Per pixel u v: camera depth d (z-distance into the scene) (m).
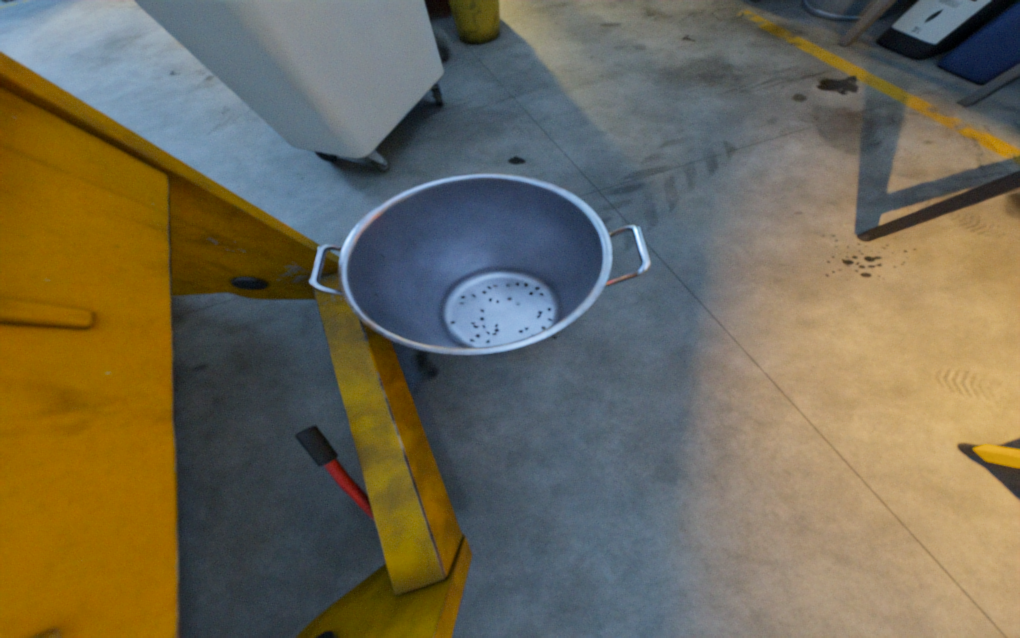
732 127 0.827
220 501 0.558
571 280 0.481
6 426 0.115
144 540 0.133
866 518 0.467
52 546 0.111
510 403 0.583
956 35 0.804
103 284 0.169
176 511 0.148
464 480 0.536
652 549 0.474
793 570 0.450
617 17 1.100
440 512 0.390
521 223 0.443
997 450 0.453
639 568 0.466
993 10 0.753
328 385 0.630
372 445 0.392
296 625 0.475
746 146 0.795
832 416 0.526
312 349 0.667
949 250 0.630
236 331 0.703
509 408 0.579
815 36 0.955
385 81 0.703
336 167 0.904
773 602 0.438
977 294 0.589
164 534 0.140
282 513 0.541
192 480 0.577
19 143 0.167
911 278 0.613
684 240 0.696
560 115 0.909
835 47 0.925
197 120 1.069
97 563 0.118
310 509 0.539
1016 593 0.420
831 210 0.694
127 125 1.096
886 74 0.858
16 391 0.122
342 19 0.557
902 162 0.730
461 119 0.943
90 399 0.140
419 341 0.297
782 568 0.452
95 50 1.369
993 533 0.447
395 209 0.355
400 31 0.679
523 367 0.609
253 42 0.485
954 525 0.454
